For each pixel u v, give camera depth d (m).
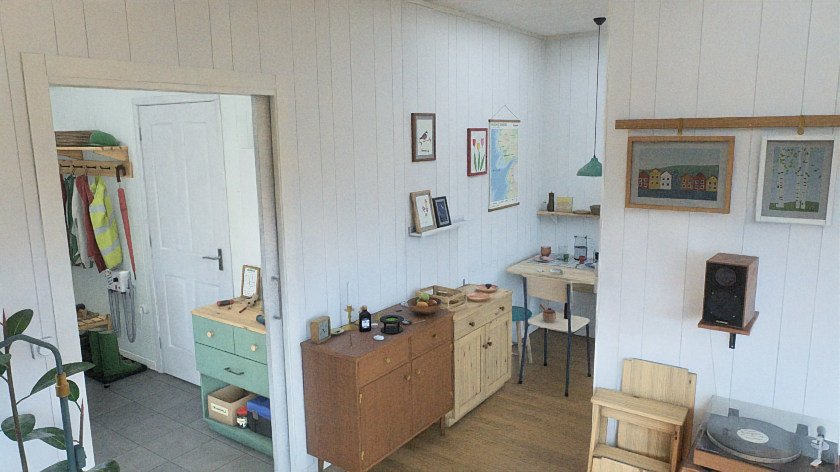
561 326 4.215
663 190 2.441
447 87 3.948
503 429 3.681
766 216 2.234
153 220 4.383
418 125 3.691
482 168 4.396
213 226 3.985
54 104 4.995
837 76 2.067
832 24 2.053
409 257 3.770
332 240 3.178
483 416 3.852
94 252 4.773
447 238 4.119
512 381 4.381
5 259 1.929
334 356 2.899
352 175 3.261
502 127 4.614
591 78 4.937
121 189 4.466
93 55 2.095
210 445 3.543
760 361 2.345
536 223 5.317
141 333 4.733
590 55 4.913
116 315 4.811
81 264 5.153
